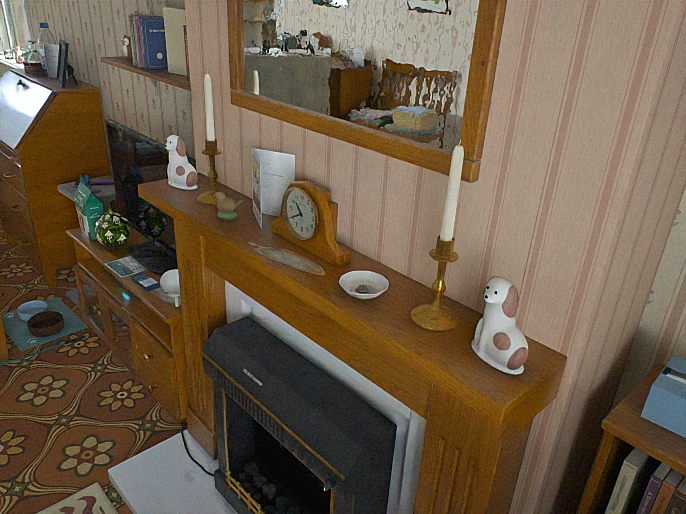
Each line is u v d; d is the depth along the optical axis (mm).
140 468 1923
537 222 942
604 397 1188
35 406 2233
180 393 2077
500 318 906
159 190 1585
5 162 2927
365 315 1054
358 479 1256
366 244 1269
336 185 1289
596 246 878
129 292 2334
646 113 775
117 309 2262
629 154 806
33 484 1902
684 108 871
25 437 2086
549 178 905
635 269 1003
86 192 2356
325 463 1258
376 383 1210
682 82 822
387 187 1173
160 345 2053
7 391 2302
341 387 1403
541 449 1066
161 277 1980
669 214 1027
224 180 1647
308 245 1278
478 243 1042
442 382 925
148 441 2100
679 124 882
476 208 1024
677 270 1086
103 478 1939
